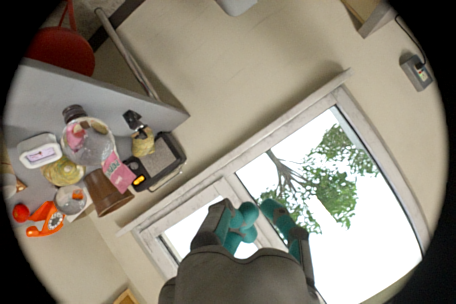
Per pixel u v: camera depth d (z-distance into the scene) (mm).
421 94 640
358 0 594
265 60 770
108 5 860
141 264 971
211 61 820
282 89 763
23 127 313
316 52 724
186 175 879
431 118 635
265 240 821
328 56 715
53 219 675
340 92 739
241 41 786
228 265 115
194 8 821
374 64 677
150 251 949
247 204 223
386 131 684
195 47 832
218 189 854
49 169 456
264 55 770
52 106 328
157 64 877
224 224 161
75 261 817
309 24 721
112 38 814
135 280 990
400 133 672
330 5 696
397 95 665
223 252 122
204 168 857
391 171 711
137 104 514
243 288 106
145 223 977
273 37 757
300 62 741
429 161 648
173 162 757
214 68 819
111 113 474
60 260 759
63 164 445
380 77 676
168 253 966
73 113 351
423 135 649
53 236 797
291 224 214
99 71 956
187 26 834
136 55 900
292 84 753
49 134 372
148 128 665
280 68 759
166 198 833
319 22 712
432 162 644
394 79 663
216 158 842
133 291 966
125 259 993
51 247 759
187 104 856
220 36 804
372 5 551
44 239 751
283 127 798
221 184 850
